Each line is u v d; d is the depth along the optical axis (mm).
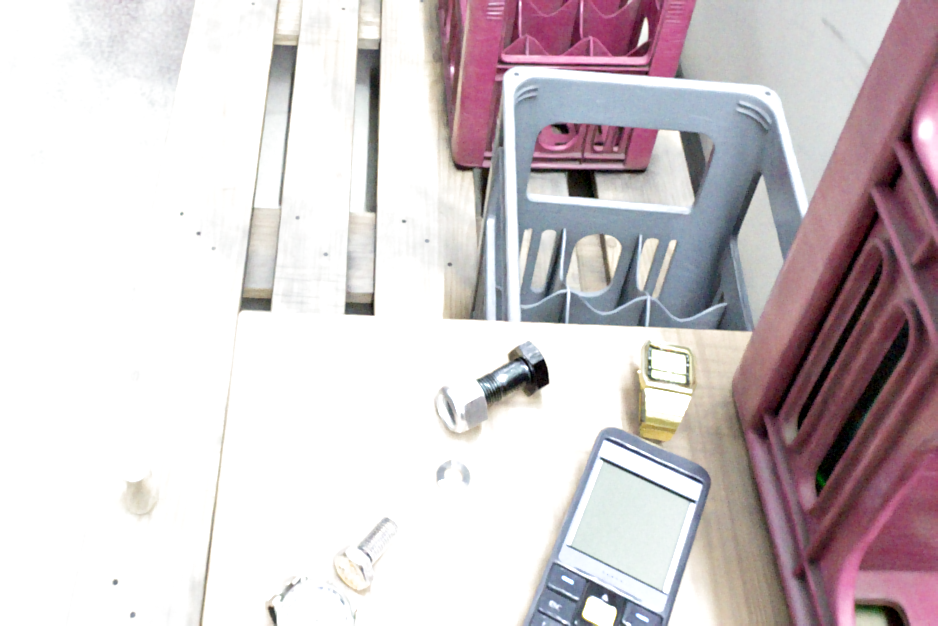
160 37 2000
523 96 1166
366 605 454
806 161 1263
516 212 1027
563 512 484
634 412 518
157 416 1306
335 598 423
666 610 432
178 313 1406
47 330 1568
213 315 1406
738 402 506
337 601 422
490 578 463
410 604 455
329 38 1775
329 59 1741
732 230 1241
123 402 1317
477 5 1387
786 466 465
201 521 1220
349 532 475
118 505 1230
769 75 1385
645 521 457
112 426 1296
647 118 1182
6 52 1961
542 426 512
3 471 1421
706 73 1634
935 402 353
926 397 358
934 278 355
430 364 533
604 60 1451
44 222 1701
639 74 1473
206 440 1287
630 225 1296
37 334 1563
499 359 536
